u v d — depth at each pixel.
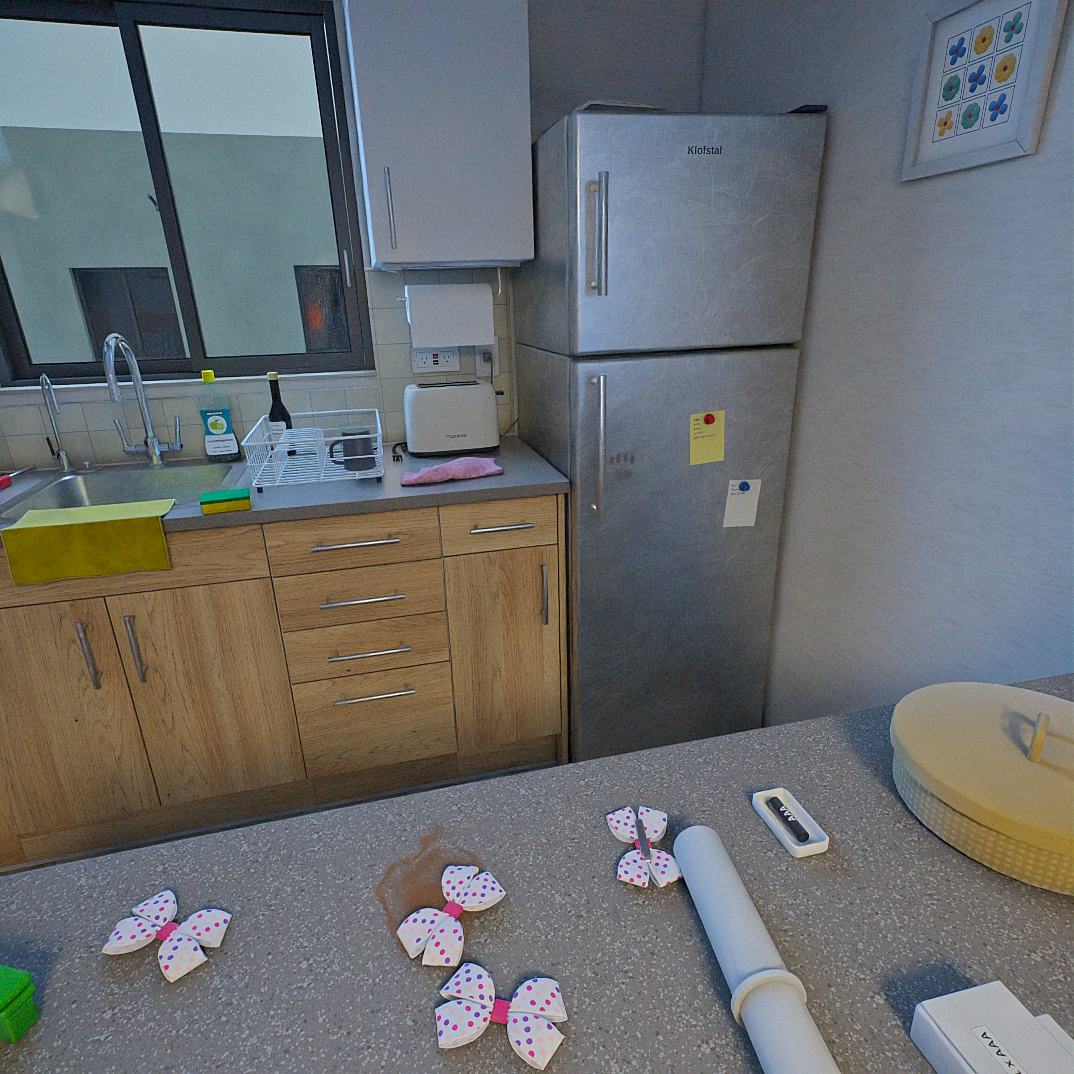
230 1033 0.428
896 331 1.368
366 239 1.910
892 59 1.314
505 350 2.096
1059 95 1.027
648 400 1.581
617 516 1.664
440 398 1.868
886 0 1.316
